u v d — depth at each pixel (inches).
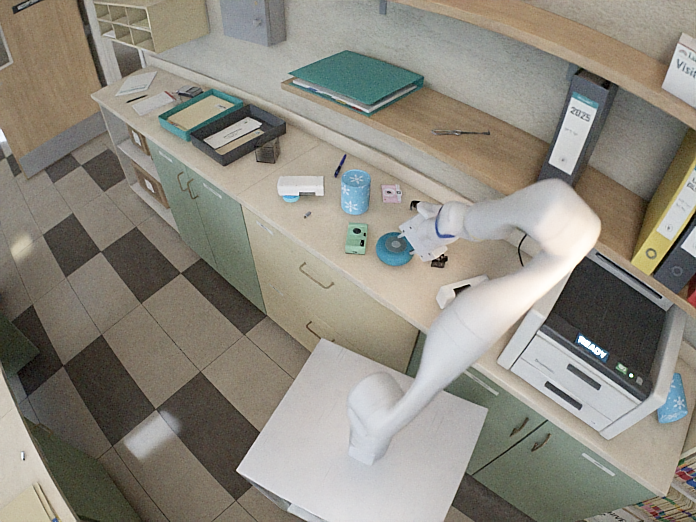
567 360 32.77
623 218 32.69
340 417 37.81
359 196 52.48
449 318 22.99
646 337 33.05
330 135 64.12
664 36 23.97
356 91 42.50
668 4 21.81
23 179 121.95
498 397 42.54
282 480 33.80
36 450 38.67
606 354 30.48
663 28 23.58
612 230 31.61
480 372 41.54
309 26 52.94
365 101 41.00
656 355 31.33
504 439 46.92
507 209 22.85
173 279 92.69
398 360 53.97
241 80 72.25
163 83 84.09
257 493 63.24
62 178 120.28
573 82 24.71
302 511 56.87
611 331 33.73
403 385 39.88
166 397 74.18
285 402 38.76
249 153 64.18
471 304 22.21
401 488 33.28
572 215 18.69
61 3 94.09
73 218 107.03
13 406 41.91
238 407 73.56
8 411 41.36
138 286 91.31
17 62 94.54
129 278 92.82
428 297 46.45
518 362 37.94
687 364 38.91
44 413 69.42
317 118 64.75
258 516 60.58
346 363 41.50
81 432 67.85
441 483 33.41
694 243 23.58
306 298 62.80
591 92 24.13
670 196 24.25
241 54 67.28
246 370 78.55
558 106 36.60
